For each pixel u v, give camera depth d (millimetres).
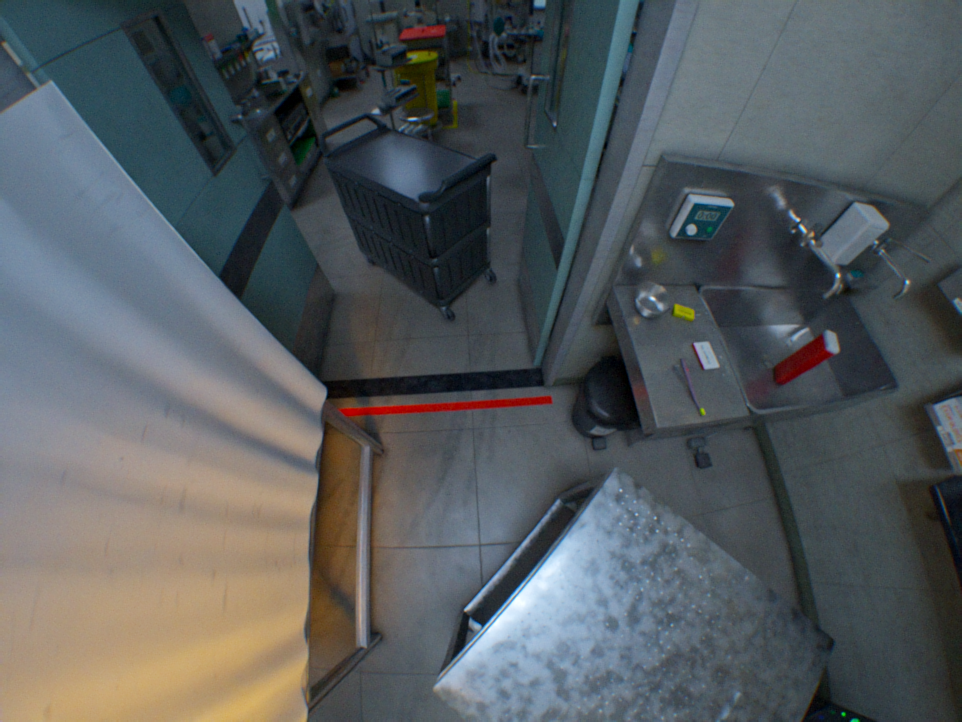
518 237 2396
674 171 632
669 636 634
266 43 3944
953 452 570
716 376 842
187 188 853
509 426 1718
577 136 801
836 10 306
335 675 806
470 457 1646
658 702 561
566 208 993
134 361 352
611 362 1429
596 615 673
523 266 1939
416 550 1437
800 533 1265
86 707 183
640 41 483
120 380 325
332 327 2046
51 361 233
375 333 2013
